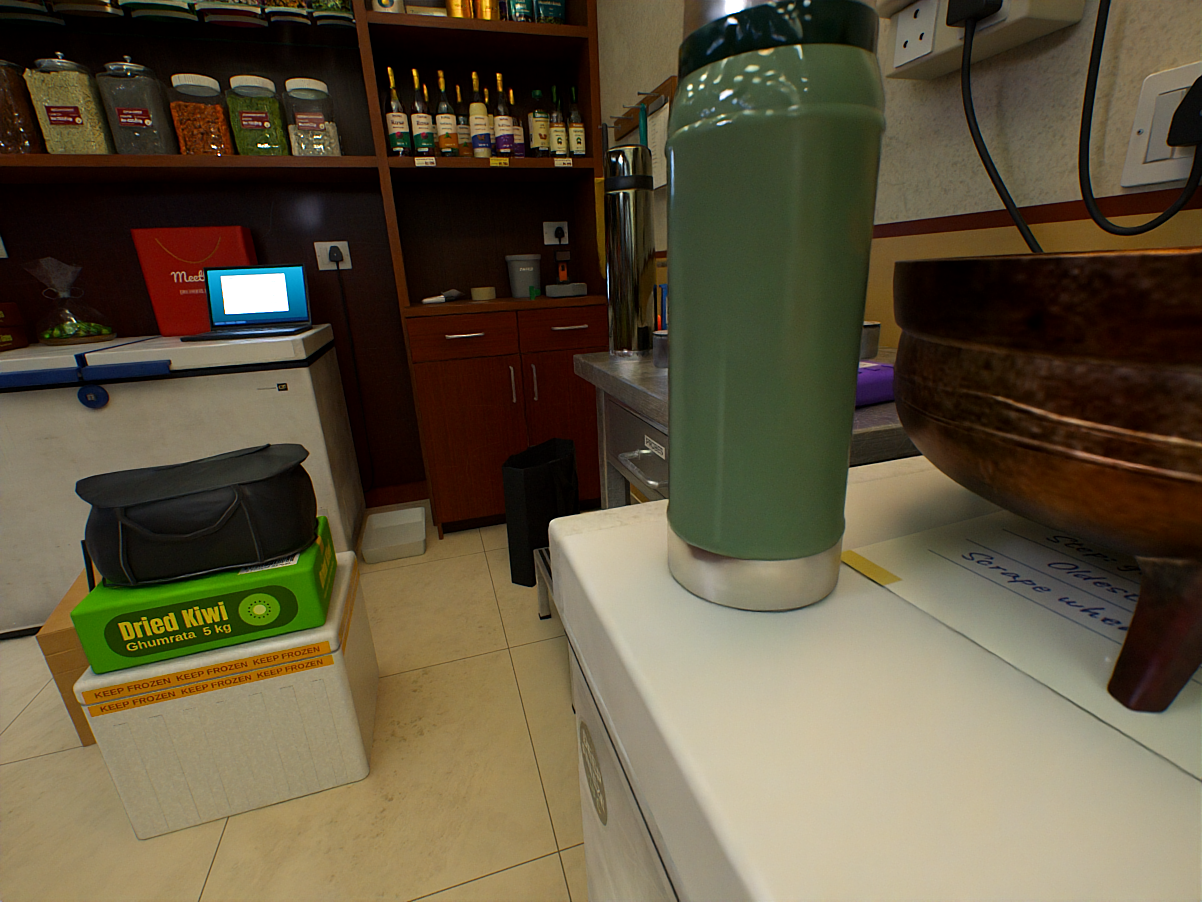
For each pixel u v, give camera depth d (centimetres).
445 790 112.7
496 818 106.3
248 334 175.4
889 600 25.4
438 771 117.1
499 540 218.3
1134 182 58.0
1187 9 53.0
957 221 78.1
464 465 213.4
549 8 209.8
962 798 16.0
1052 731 18.1
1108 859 14.2
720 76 19.4
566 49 207.3
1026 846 14.6
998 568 27.3
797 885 14.0
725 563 24.7
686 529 25.8
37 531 162.0
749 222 20.1
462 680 143.3
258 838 104.8
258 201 209.1
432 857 99.8
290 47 198.8
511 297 241.6
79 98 165.8
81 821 109.9
